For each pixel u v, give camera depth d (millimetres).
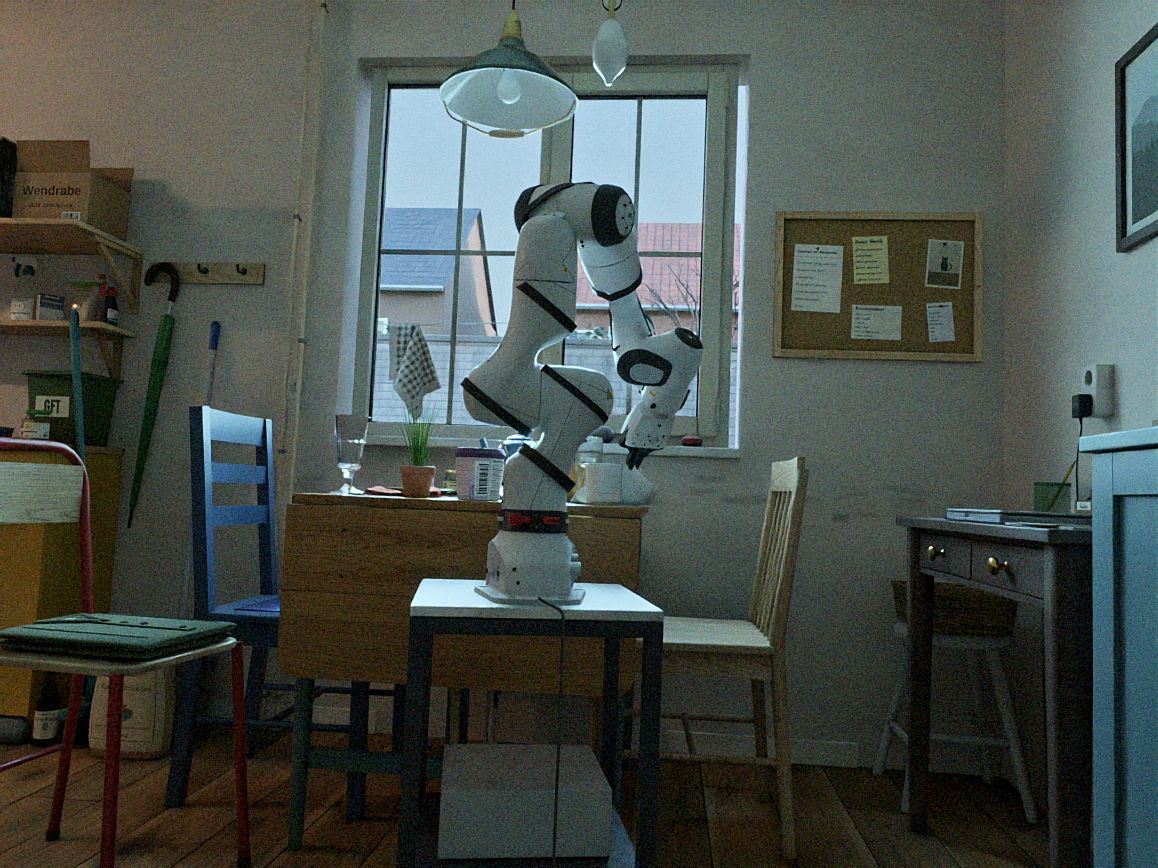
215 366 2895
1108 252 2035
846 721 2612
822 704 2623
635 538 1781
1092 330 2100
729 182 2833
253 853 1823
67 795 2107
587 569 1785
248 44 2976
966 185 2704
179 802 2061
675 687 2668
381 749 2577
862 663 2621
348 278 2916
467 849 1315
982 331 2664
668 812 2159
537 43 2876
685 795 2287
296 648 1831
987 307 2669
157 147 2978
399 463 2808
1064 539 1325
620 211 1465
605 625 1302
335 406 2844
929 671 2114
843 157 2748
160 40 3009
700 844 1967
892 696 2501
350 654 1818
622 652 1765
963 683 2589
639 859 1283
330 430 2839
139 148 2985
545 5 2884
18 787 2147
